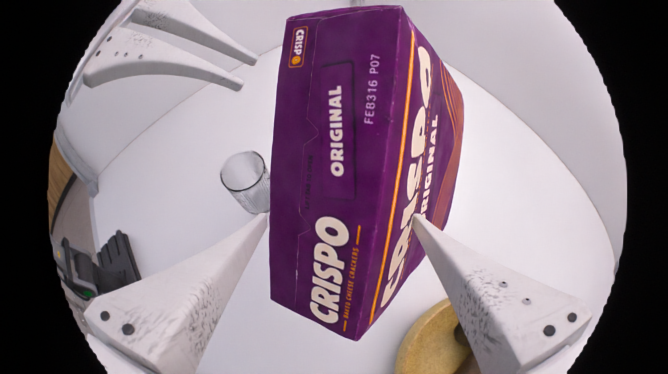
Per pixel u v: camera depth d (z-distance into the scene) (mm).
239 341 407
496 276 71
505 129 611
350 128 105
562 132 514
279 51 785
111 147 589
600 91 285
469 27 576
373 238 109
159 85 601
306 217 125
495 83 637
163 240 498
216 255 88
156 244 493
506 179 540
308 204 123
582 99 384
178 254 483
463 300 72
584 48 244
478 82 689
